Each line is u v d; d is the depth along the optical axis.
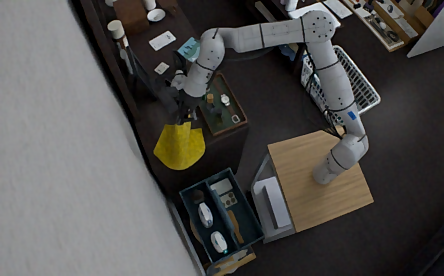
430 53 2.537
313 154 1.178
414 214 1.800
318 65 0.798
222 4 2.668
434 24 2.013
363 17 2.656
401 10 2.709
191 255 1.374
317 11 0.689
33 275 0.112
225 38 0.775
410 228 1.755
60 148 0.232
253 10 2.507
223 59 0.790
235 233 1.278
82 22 0.760
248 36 0.725
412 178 1.925
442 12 1.882
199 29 2.506
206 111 1.186
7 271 0.094
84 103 0.411
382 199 1.855
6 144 0.139
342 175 1.139
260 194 1.719
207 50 0.728
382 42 2.538
